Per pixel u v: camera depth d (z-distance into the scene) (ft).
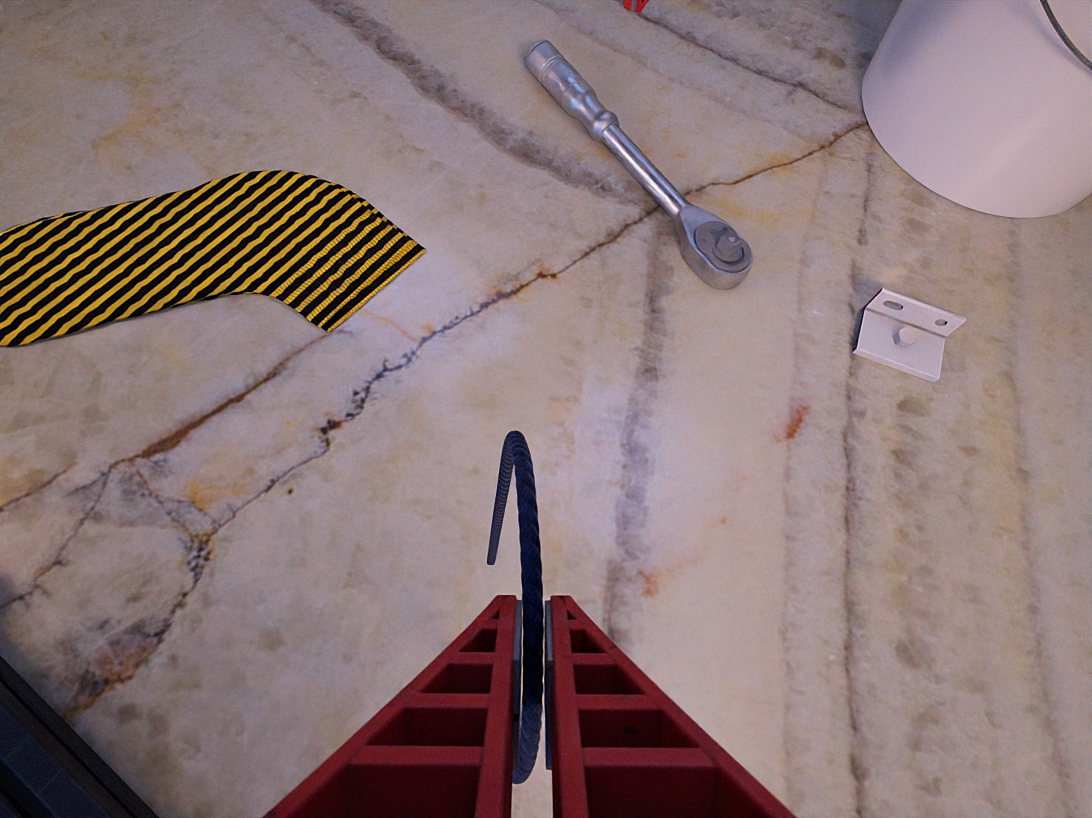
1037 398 1.632
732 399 1.558
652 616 1.349
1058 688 1.363
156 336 1.494
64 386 1.430
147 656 1.241
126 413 1.419
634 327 1.611
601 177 1.785
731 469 1.489
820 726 1.295
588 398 1.527
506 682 0.339
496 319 1.587
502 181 1.750
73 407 1.414
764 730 1.284
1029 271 1.786
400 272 1.615
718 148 1.862
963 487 1.521
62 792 1.037
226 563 1.318
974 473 1.537
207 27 1.873
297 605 1.299
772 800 0.257
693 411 1.537
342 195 1.672
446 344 1.549
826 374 1.606
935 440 1.562
